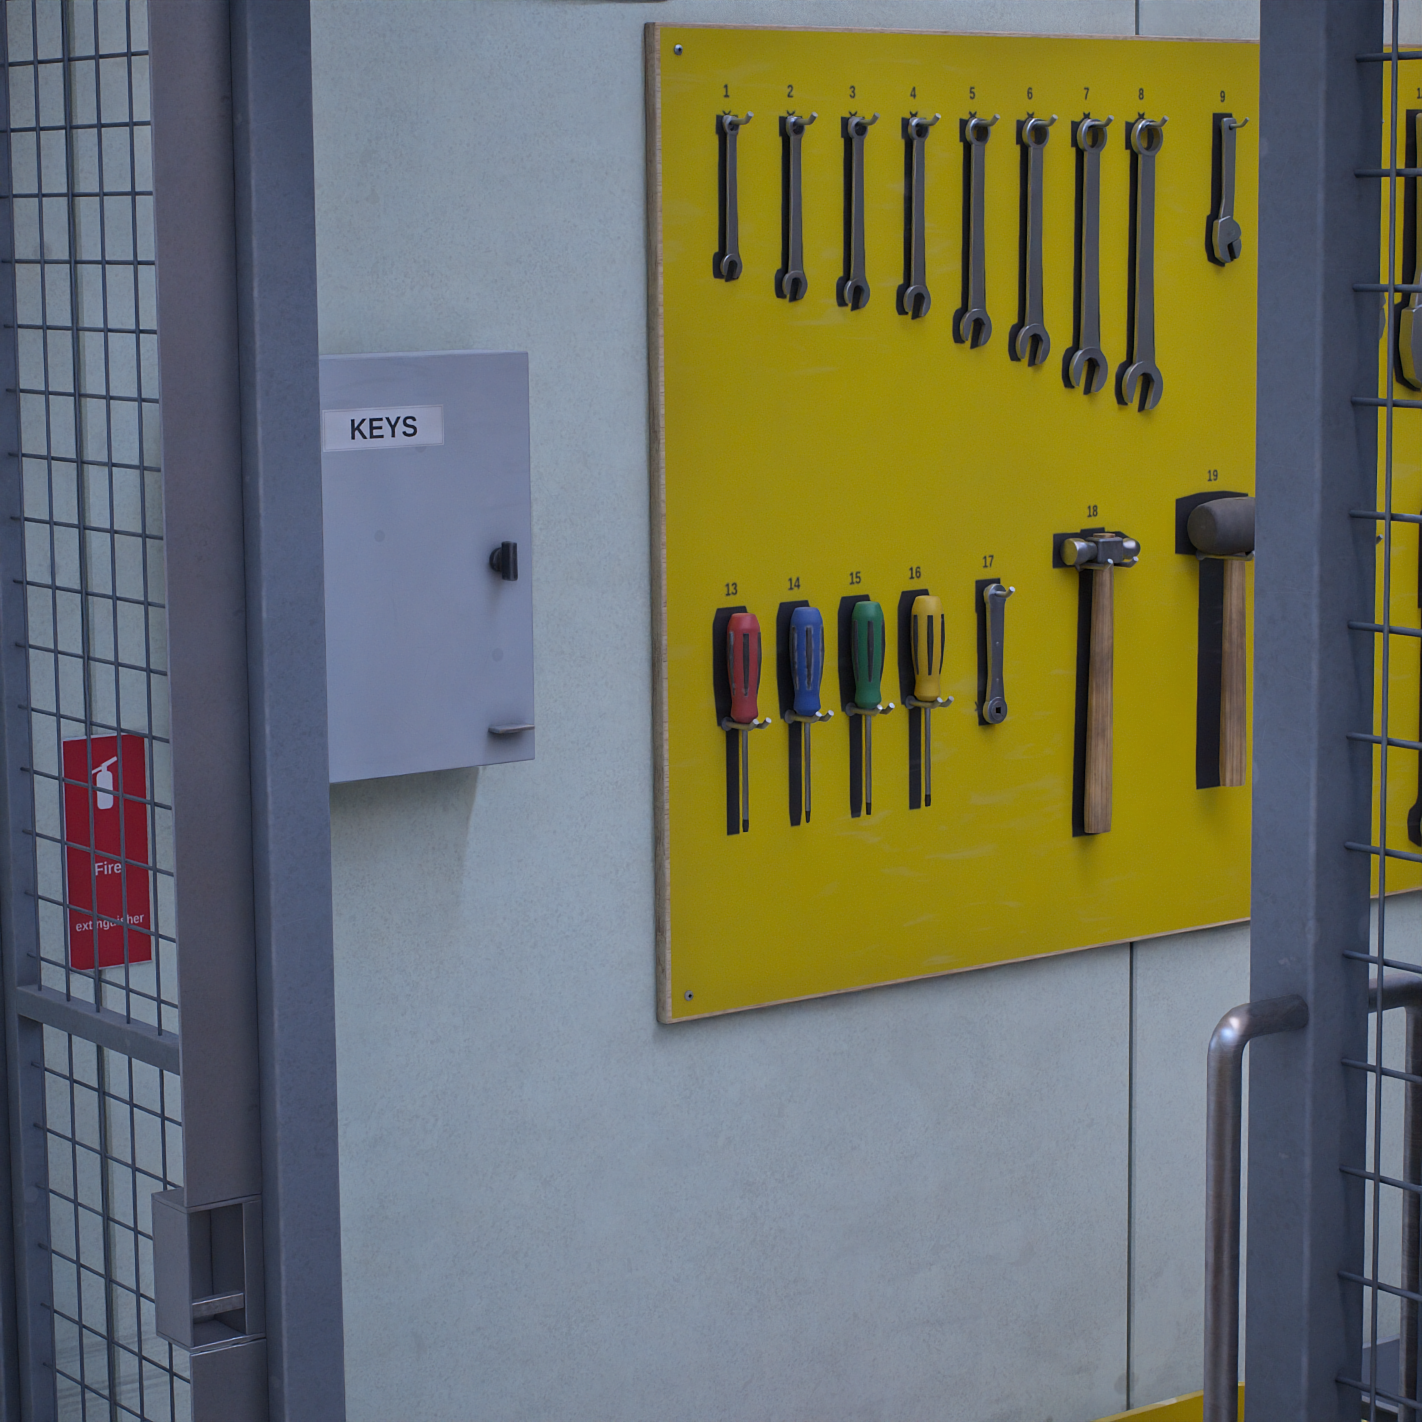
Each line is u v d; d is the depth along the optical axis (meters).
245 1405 2.543
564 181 3.228
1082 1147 3.746
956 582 3.535
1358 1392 1.662
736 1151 3.467
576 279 3.247
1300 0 1.563
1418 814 3.979
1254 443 3.763
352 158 3.093
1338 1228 1.641
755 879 3.422
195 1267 2.563
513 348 3.214
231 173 2.433
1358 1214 1.649
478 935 3.258
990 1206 3.676
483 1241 3.298
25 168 2.911
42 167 2.920
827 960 3.486
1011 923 3.627
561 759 3.293
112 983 2.748
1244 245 3.724
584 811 3.315
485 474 3.106
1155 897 3.746
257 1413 2.550
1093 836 3.683
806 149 3.366
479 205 3.176
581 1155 3.355
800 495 3.405
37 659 2.964
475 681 3.123
